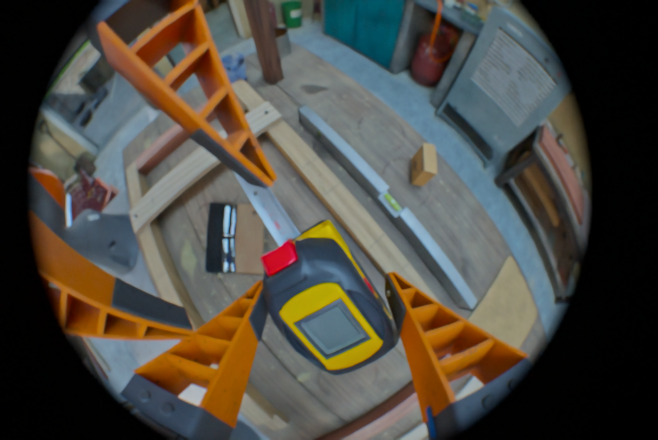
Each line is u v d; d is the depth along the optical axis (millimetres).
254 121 435
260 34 390
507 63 591
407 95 1486
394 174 436
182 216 430
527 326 243
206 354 57
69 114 2098
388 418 206
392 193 421
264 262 82
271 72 515
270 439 219
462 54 891
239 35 2013
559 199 604
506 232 1025
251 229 402
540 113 552
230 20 2342
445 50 1099
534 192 926
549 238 796
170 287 329
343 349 69
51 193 198
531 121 642
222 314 70
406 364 288
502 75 673
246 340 63
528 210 915
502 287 309
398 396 246
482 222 378
